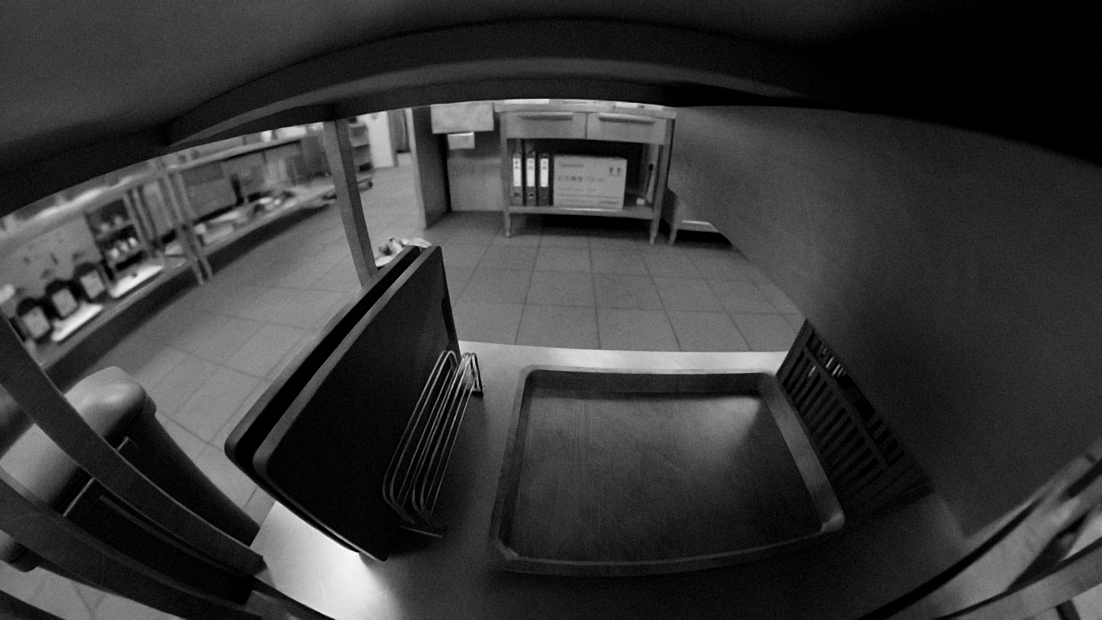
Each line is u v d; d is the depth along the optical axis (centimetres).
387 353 38.2
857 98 15.5
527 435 54.7
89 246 117.7
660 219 230.7
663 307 126.9
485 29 17.1
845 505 31.5
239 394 76.5
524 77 46.6
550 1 13.6
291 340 103.2
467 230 205.0
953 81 7.4
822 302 17.1
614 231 204.4
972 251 6.5
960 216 7.0
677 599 29.1
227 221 165.3
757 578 29.1
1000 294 5.1
